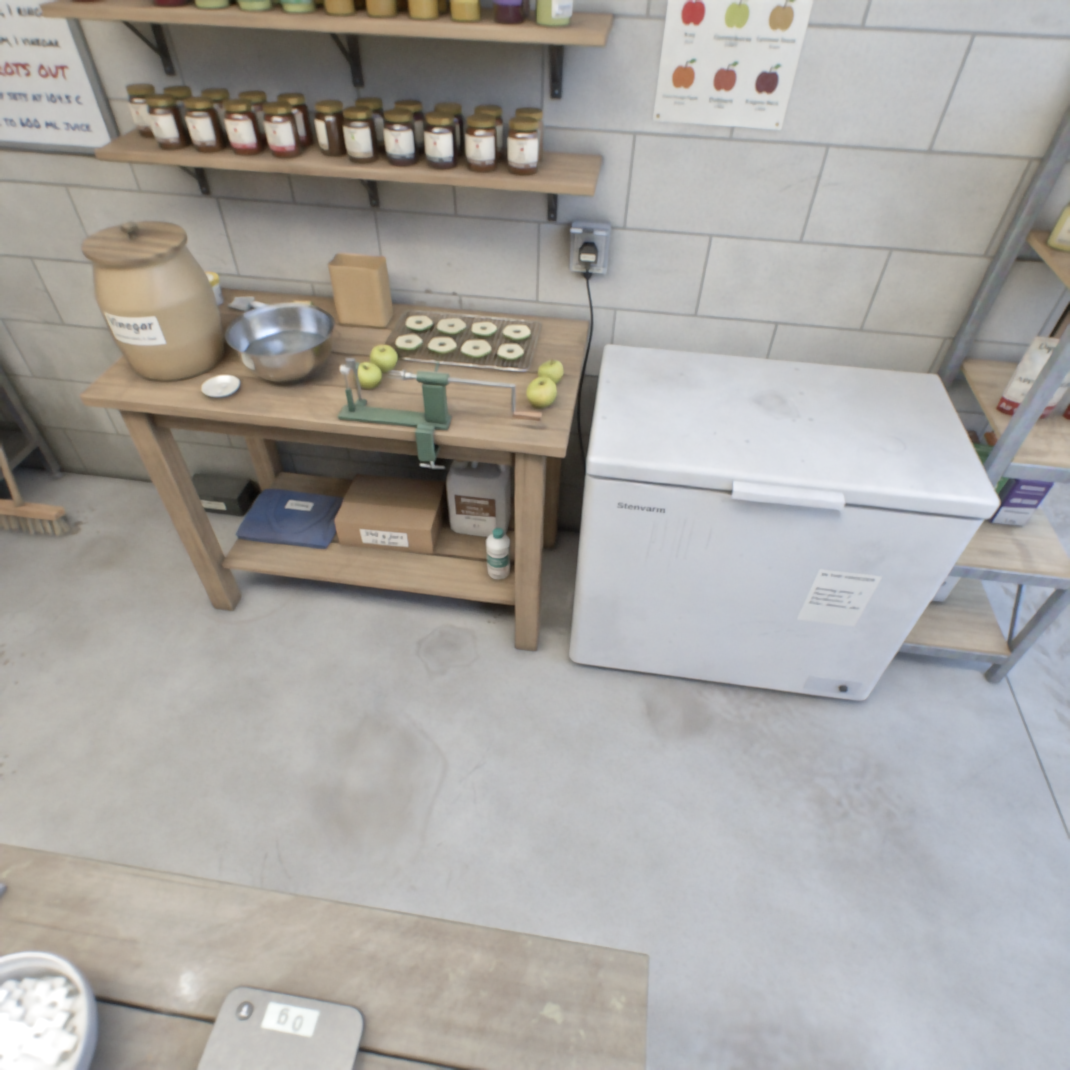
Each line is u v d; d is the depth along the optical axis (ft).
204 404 5.524
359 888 5.639
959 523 5.115
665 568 5.902
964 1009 5.128
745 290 6.198
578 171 5.296
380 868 5.751
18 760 6.357
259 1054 2.547
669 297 6.346
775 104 5.184
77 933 2.868
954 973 5.291
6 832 5.901
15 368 8.096
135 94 5.461
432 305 6.751
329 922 2.914
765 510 5.300
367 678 7.043
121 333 5.391
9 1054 2.409
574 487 8.105
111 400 5.566
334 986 2.753
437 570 7.218
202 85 5.681
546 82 5.309
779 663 6.572
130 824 5.967
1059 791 6.332
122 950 2.827
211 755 6.426
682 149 5.491
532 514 5.918
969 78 4.913
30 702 6.779
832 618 6.026
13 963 2.557
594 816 6.091
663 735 6.655
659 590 6.106
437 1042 2.631
